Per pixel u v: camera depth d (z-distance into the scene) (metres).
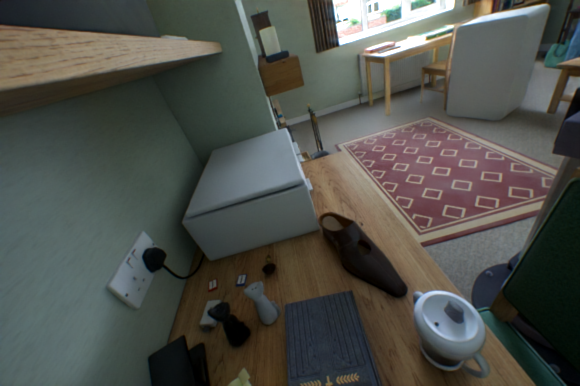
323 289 0.508
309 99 3.647
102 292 0.399
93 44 0.169
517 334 0.562
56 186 0.376
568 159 0.705
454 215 1.462
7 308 0.278
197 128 0.908
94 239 0.414
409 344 0.387
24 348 0.283
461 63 2.238
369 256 0.490
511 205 1.410
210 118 0.894
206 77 0.817
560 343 0.436
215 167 0.766
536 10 1.794
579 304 0.392
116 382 0.377
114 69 0.185
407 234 0.568
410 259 0.512
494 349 0.354
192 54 0.408
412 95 3.436
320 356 0.373
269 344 0.445
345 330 0.394
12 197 0.315
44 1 0.152
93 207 0.430
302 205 0.600
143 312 0.470
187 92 0.835
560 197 0.398
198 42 0.475
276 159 0.690
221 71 0.812
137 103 0.666
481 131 2.167
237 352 0.449
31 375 0.282
